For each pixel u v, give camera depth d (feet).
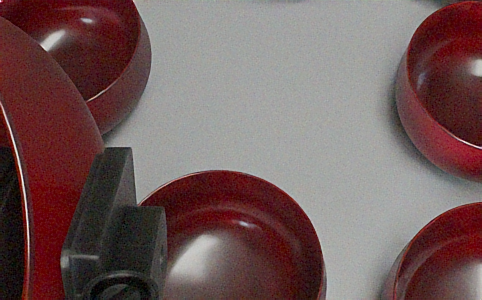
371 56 1.743
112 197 0.427
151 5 1.845
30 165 0.456
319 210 1.562
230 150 1.639
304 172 1.606
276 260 1.455
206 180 1.390
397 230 1.532
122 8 1.662
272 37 1.780
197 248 1.480
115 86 1.470
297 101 1.691
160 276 0.456
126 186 0.469
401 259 1.261
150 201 1.360
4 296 0.426
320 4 1.824
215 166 1.622
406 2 1.818
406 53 1.473
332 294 1.473
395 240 1.521
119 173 0.452
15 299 0.448
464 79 1.647
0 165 0.461
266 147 1.639
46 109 0.495
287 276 1.436
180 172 1.619
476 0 1.636
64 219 0.477
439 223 1.341
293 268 1.432
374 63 1.733
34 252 0.446
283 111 1.680
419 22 1.787
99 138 0.554
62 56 1.728
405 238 1.522
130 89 1.516
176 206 1.444
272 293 1.433
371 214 1.552
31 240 0.444
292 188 1.589
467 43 1.638
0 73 0.471
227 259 1.474
